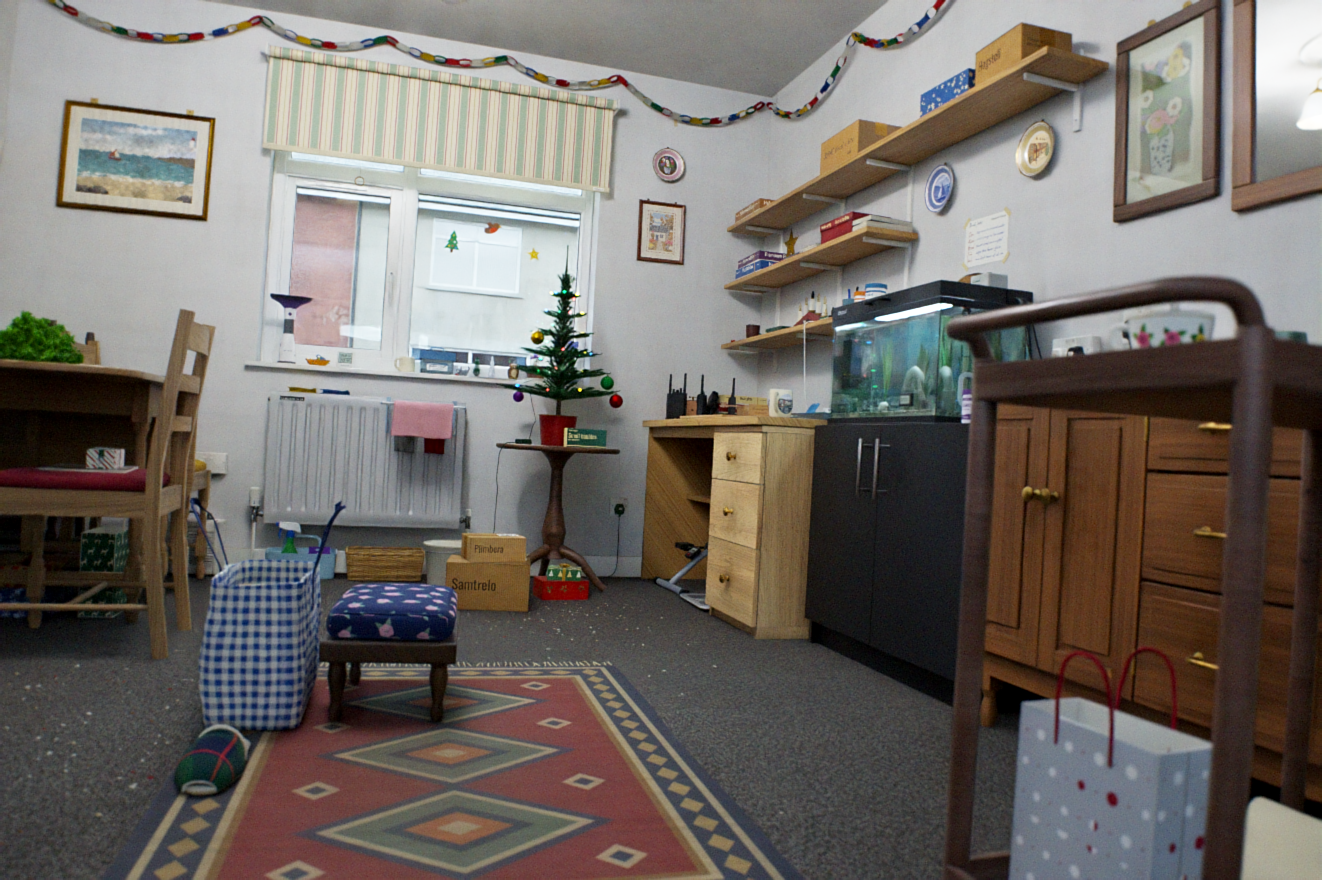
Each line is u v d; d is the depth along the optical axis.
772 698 2.262
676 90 4.330
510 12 3.710
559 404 3.826
